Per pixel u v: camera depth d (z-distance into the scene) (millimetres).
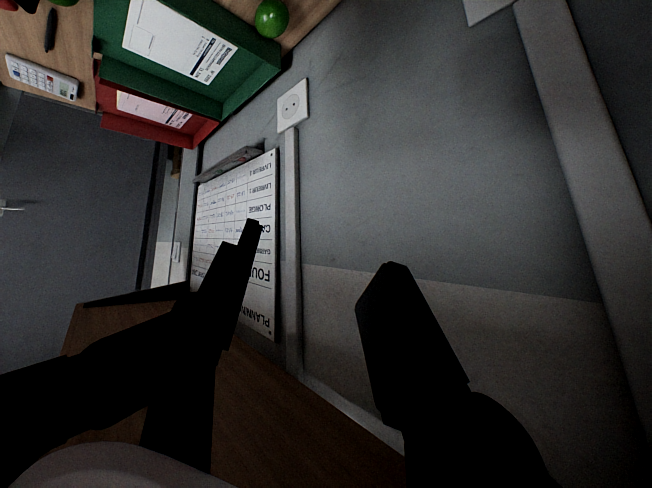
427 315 68
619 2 167
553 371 166
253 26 445
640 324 136
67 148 1619
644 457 136
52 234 1491
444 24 260
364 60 342
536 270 180
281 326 399
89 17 441
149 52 512
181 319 59
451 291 220
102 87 642
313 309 349
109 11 425
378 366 75
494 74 218
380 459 211
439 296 227
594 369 153
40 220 1472
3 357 1283
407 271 83
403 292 76
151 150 1936
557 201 176
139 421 243
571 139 167
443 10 263
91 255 1583
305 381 341
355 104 343
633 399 136
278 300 415
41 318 1393
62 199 1552
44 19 449
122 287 1647
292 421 252
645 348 134
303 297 369
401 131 281
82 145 1672
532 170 189
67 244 1524
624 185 147
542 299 175
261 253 459
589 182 158
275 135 503
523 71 202
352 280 304
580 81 168
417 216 253
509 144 203
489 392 190
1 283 1330
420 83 272
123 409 54
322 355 324
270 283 423
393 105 295
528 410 173
